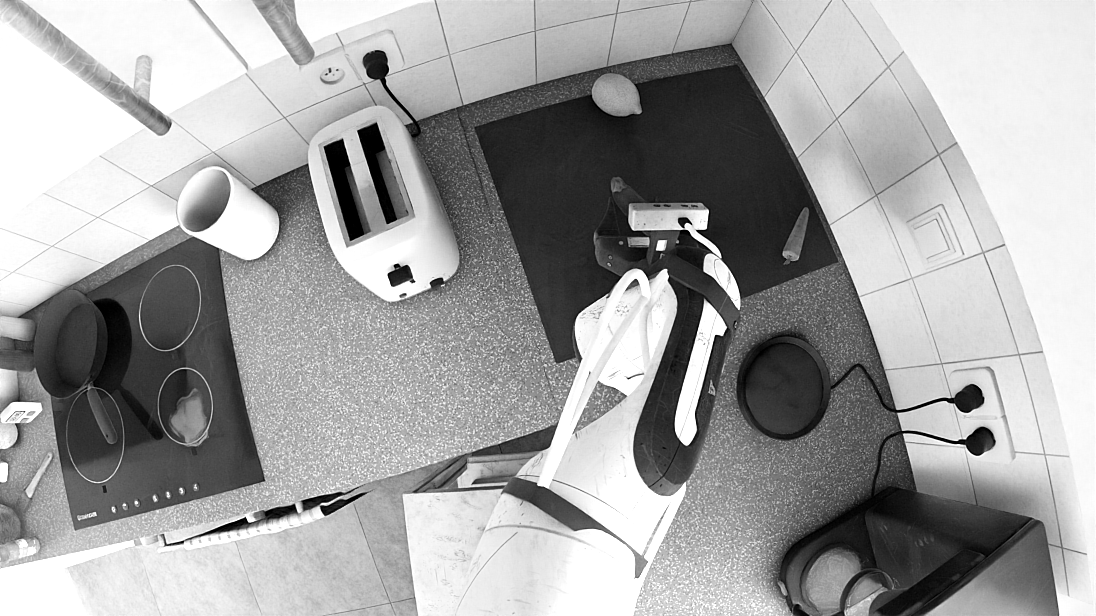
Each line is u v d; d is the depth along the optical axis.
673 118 0.816
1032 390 0.421
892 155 0.564
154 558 1.554
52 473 0.732
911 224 0.568
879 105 0.550
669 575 0.689
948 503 0.530
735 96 0.823
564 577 0.240
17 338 0.744
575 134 0.813
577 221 0.786
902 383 0.686
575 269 0.773
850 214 0.707
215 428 0.738
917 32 0.209
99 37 0.159
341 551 1.562
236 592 1.533
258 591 1.534
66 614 1.499
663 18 0.727
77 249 0.706
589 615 0.230
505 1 0.602
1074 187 0.151
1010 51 0.158
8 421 0.689
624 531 0.273
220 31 0.201
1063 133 0.147
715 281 0.381
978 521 0.450
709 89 0.826
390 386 0.750
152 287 0.785
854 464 0.706
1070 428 0.179
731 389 0.736
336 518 1.583
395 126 0.618
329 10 0.215
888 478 0.699
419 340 0.761
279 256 0.792
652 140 0.809
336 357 0.759
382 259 0.596
